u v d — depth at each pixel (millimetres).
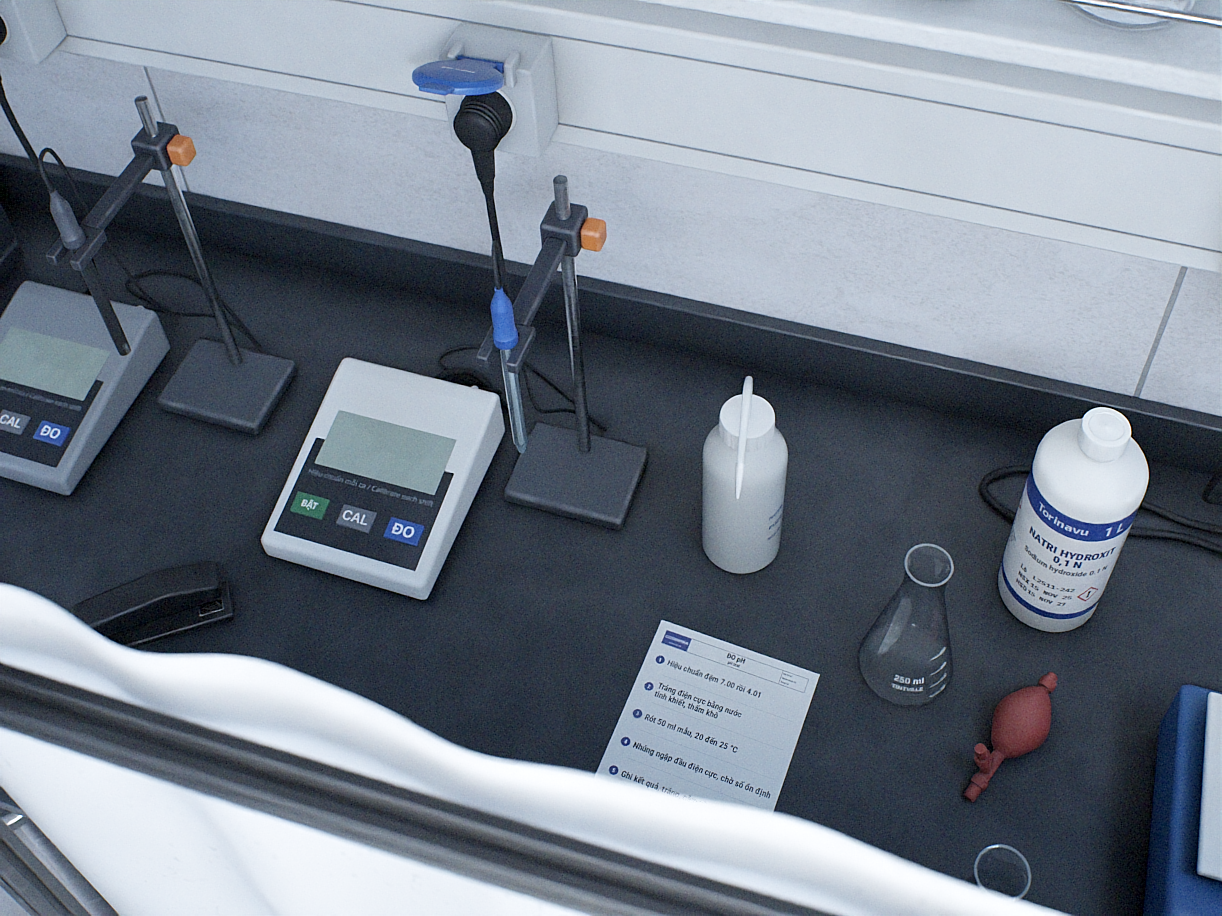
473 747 1093
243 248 1464
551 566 1199
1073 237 1042
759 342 1301
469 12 1077
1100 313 1158
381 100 1182
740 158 1095
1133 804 1036
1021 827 1029
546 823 524
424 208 1349
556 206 1031
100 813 727
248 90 1307
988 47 774
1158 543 1184
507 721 1106
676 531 1217
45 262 1480
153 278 1455
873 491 1234
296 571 1208
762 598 1169
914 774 1061
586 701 1115
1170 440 1213
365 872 682
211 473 1282
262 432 1311
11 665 524
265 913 824
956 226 1142
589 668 1134
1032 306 1179
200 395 1324
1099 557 1046
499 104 1058
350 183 1358
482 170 1090
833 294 1249
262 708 553
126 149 1436
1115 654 1118
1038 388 1223
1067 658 1118
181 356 1380
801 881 508
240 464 1288
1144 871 1002
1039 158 999
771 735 1087
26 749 672
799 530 1211
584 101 1106
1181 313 1128
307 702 534
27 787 715
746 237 1233
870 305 1244
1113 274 1123
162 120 1384
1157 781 1019
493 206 1128
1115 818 1029
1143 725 1077
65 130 1447
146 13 1197
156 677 537
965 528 1204
